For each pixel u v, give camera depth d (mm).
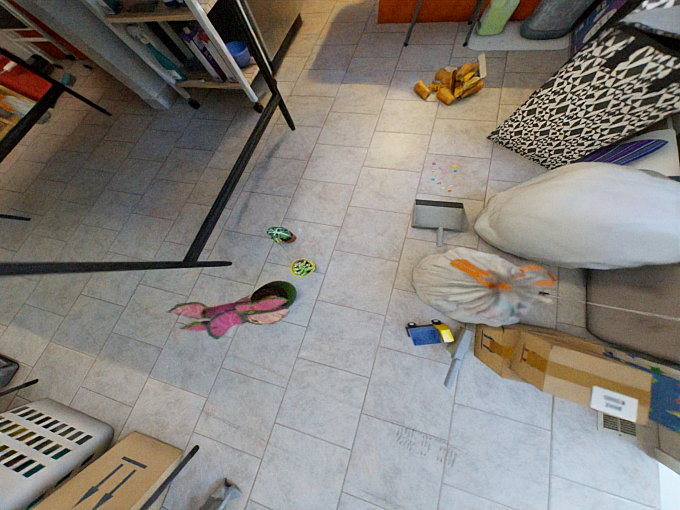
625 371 402
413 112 910
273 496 570
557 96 570
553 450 528
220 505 545
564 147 659
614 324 532
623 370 403
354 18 1162
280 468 587
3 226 1016
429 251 718
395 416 590
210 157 982
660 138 623
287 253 783
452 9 1000
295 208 838
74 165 1085
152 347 739
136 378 714
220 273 793
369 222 779
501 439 547
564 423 540
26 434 636
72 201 1008
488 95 886
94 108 1214
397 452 565
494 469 531
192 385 684
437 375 607
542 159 742
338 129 934
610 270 572
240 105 1065
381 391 612
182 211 905
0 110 1157
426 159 830
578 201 409
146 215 926
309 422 612
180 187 948
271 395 646
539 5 868
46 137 1188
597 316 564
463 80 840
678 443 480
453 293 443
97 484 514
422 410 586
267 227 828
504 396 573
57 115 1239
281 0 933
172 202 927
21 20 1063
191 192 933
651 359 510
